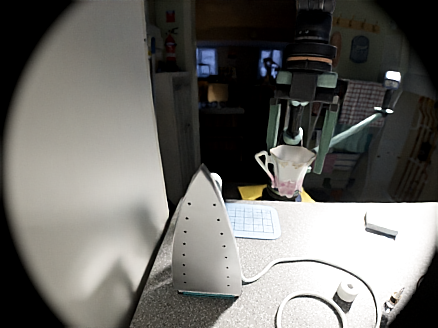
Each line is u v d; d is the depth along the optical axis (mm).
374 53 1685
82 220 233
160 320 310
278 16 3782
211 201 238
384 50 1632
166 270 400
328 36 237
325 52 231
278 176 316
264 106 6795
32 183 161
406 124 1679
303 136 2108
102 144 271
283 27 4801
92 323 233
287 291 361
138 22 341
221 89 5862
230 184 2403
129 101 339
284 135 684
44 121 172
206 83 6674
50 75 172
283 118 2646
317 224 528
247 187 1009
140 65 369
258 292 361
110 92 281
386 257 418
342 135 814
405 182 1708
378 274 380
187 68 1850
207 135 2713
